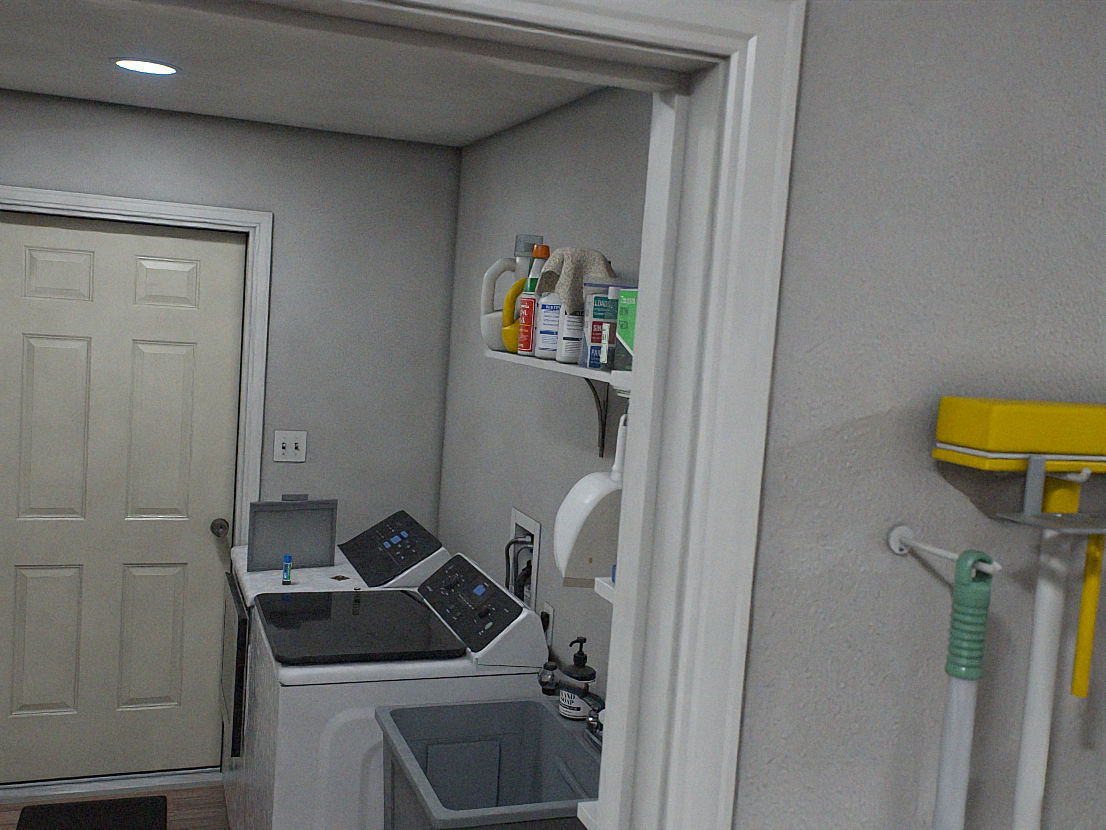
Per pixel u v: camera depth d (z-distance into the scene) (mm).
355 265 4123
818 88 908
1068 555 973
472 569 3345
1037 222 1000
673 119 923
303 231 4045
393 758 2564
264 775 2912
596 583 1326
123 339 3966
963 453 931
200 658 4181
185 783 4137
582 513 2075
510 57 868
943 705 1024
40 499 3931
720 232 881
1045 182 998
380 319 4177
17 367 3859
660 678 935
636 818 969
